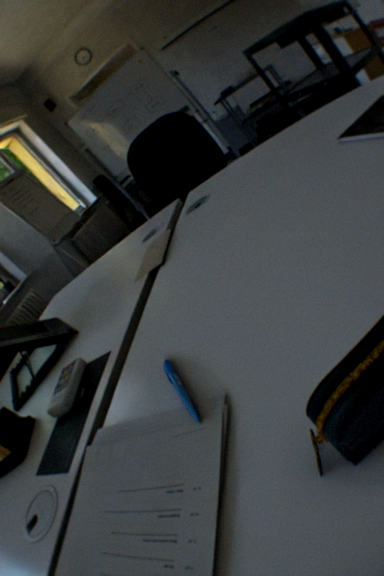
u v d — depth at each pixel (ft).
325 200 1.440
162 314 1.761
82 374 1.753
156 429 1.088
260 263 1.449
